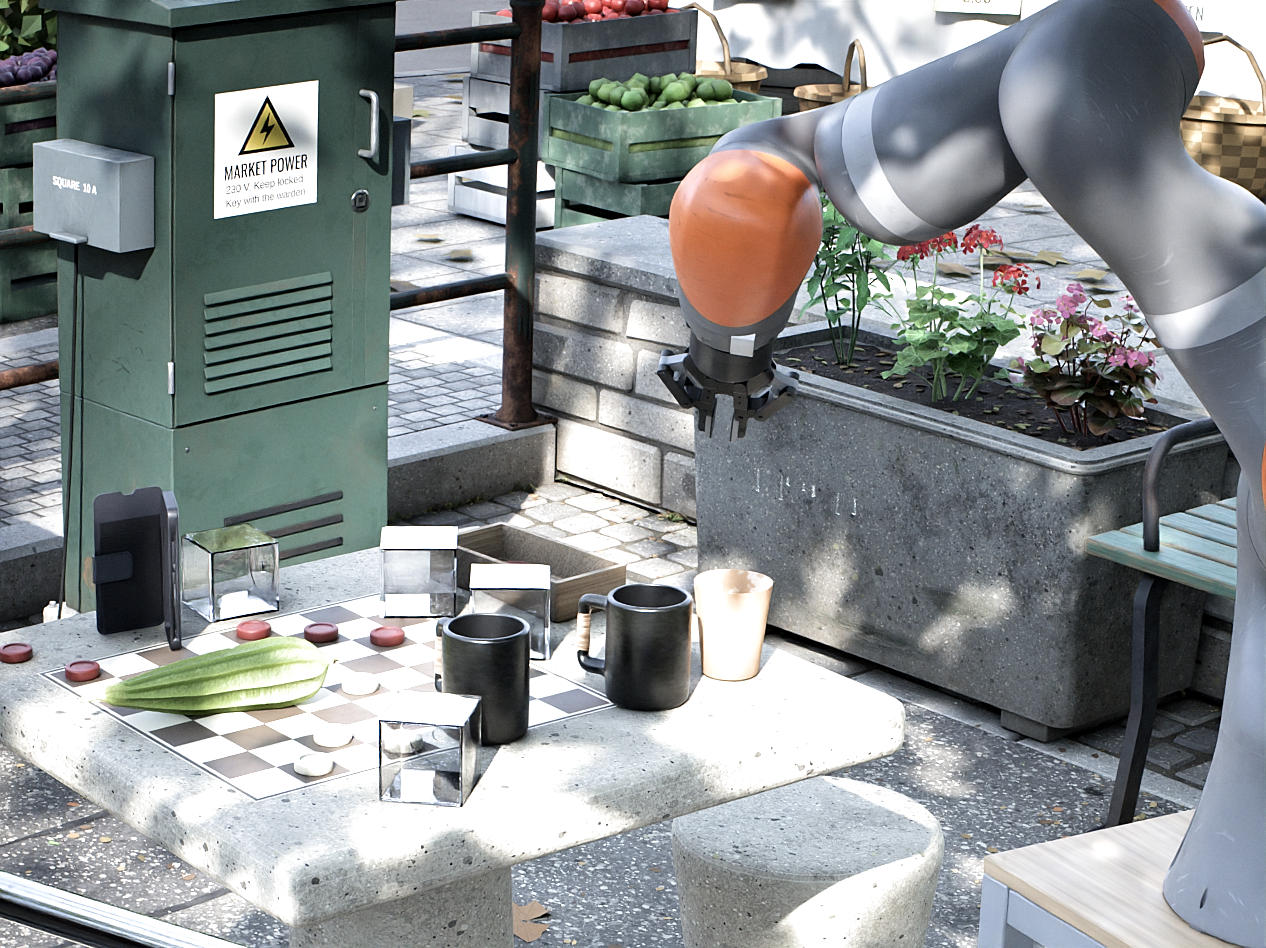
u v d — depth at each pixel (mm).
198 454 4709
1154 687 4555
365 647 3049
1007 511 4833
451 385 6430
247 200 4599
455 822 2655
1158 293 2335
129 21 4458
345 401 4894
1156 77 2236
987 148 2363
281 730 2831
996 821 4657
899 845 3422
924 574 5007
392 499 5912
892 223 2411
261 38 4507
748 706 2944
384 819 2649
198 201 4532
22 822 4478
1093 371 4792
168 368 4604
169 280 4554
